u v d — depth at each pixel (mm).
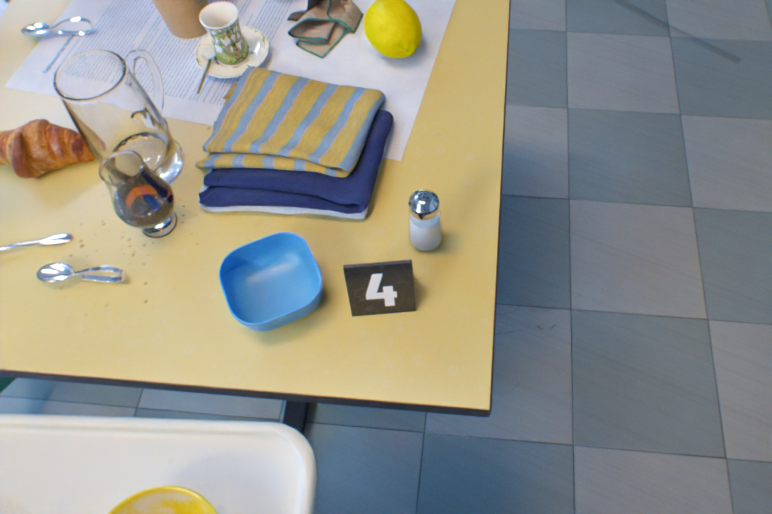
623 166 1762
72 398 1451
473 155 850
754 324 1522
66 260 777
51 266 759
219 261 773
